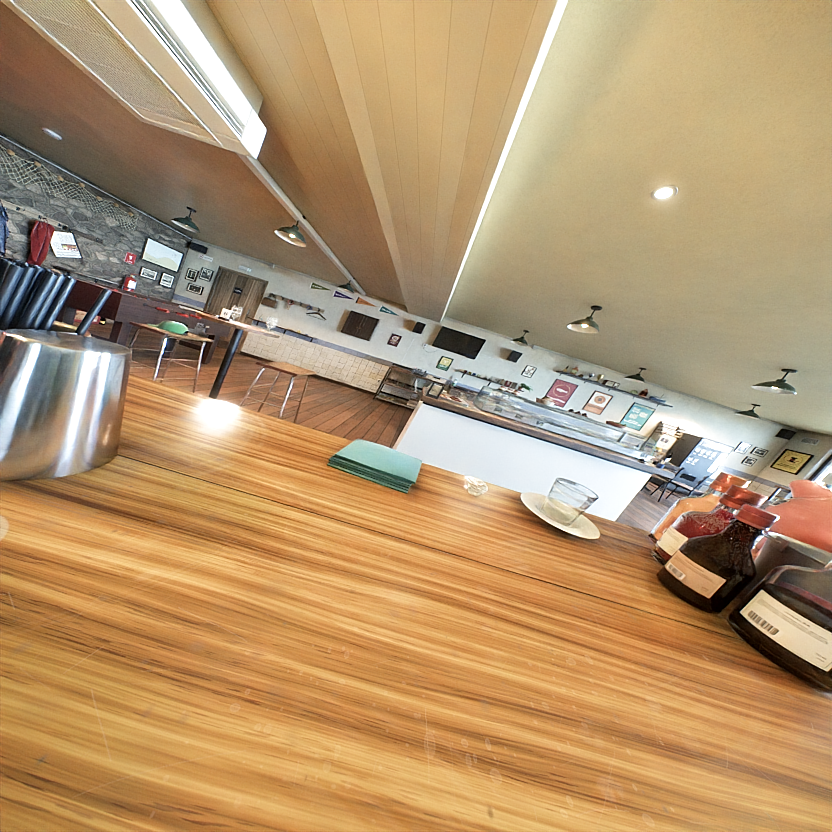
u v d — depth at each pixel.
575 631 0.220
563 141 1.147
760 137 0.920
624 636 0.231
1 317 0.233
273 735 0.115
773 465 5.782
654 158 1.099
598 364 5.504
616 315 2.780
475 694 0.154
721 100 0.857
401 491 0.358
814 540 0.482
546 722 0.151
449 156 1.211
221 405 0.463
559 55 0.871
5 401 0.183
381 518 0.289
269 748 0.111
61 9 0.911
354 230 2.617
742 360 2.923
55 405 0.195
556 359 5.608
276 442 0.389
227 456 0.315
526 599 0.238
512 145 1.239
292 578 0.189
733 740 0.173
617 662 0.204
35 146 3.058
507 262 2.377
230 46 1.135
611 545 0.397
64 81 1.732
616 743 0.151
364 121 1.166
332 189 2.011
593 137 1.092
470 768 0.124
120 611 0.141
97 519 0.187
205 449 0.315
